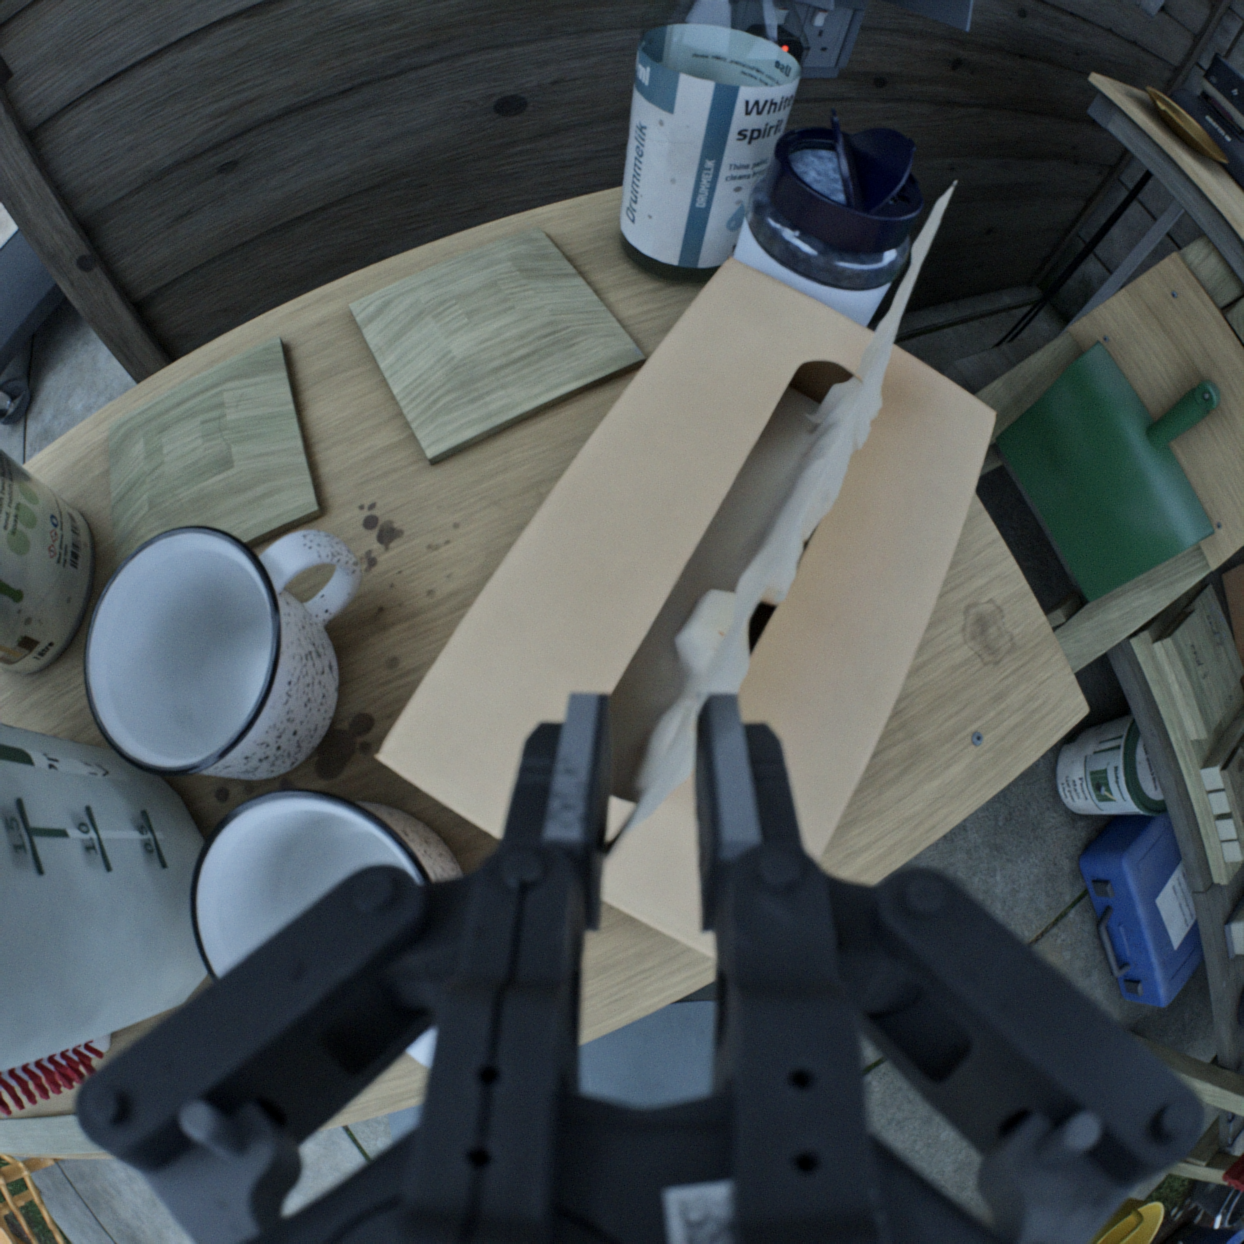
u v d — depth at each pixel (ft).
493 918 0.240
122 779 0.690
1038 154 2.682
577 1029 0.255
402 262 1.141
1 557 0.666
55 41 0.576
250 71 1.060
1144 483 1.695
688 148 0.838
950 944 0.213
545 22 1.332
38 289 3.187
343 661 0.925
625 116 1.814
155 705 0.770
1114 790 2.785
